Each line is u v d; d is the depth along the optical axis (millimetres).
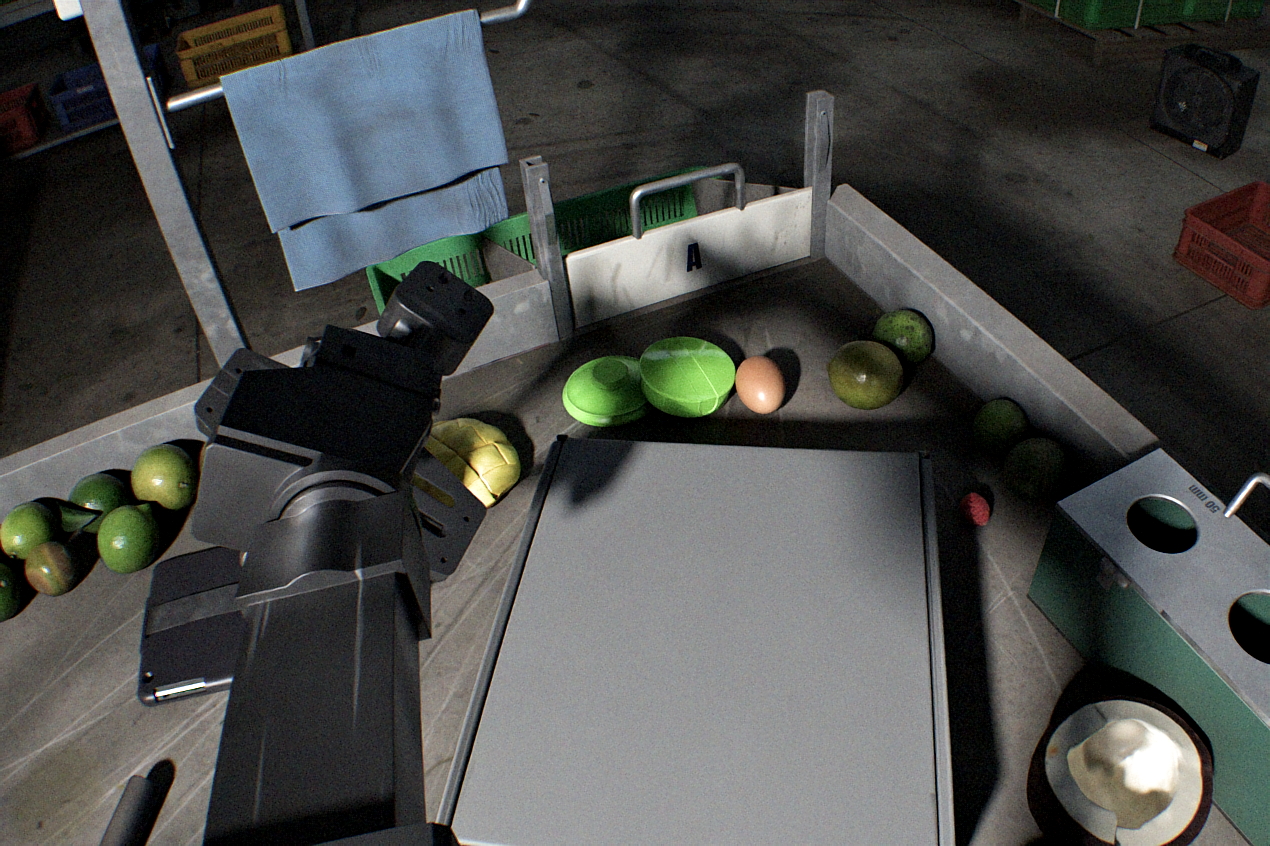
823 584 554
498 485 692
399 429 272
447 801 438
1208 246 2366
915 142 2792
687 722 483
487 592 643
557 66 3274
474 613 628
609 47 3422
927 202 2503
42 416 1794
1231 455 1780
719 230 892
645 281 884
